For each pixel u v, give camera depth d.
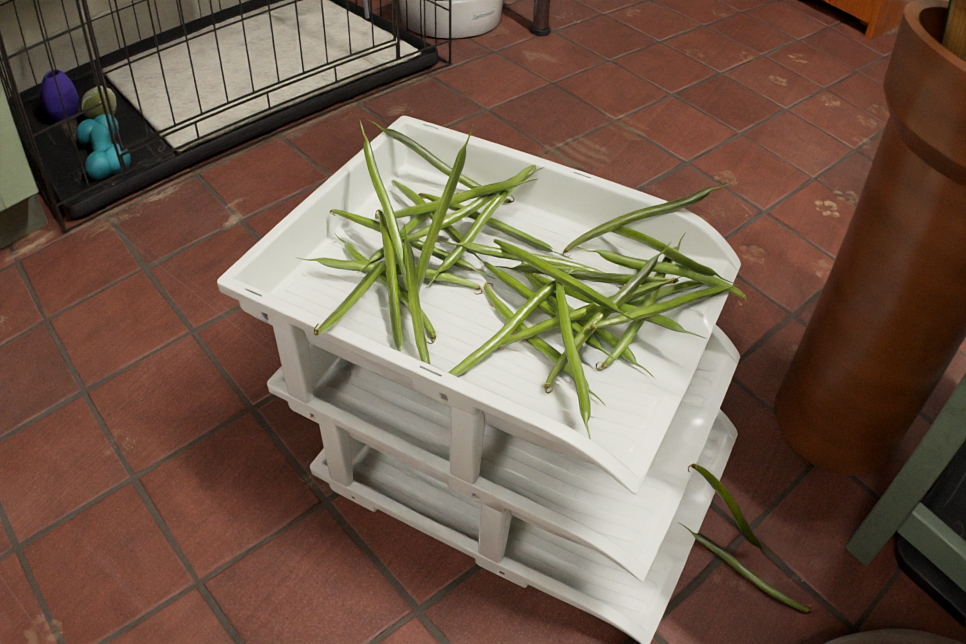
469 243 0.707
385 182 0.819
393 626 0.742
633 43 1.541
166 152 1.171
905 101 0.570
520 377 0.647
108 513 0.814
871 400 0.761
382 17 1.603
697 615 0.748
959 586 0.675
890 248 0.655
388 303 0.679
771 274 1.079
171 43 1.502
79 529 0.798
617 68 1.463
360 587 0.767
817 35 1.638
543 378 0.647
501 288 0.714
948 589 0.743
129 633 0.723
